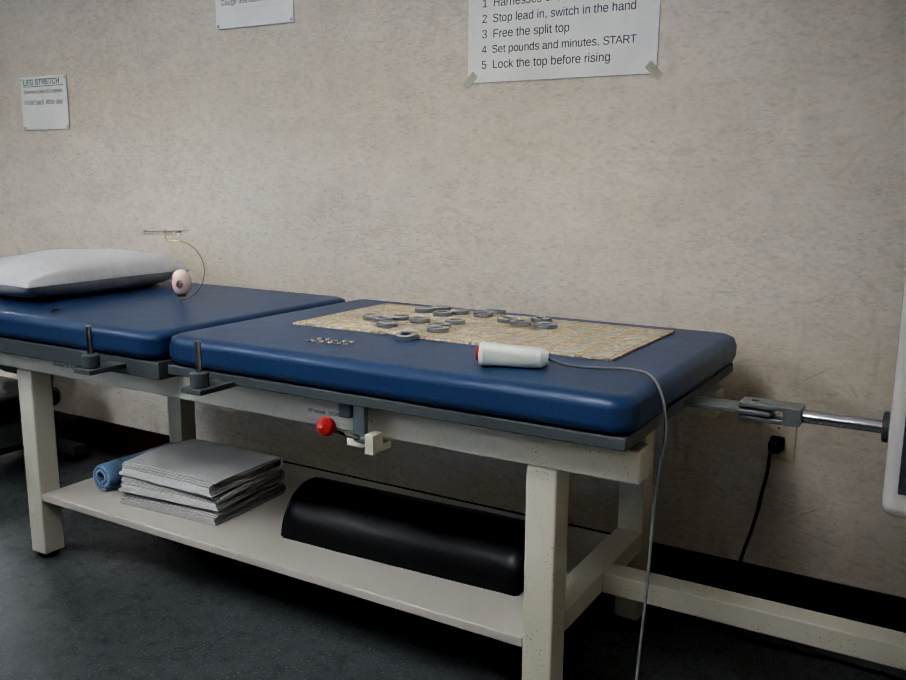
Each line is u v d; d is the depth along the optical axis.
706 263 1.866
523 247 2.080
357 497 1.841
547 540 1.411
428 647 1.756
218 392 1.746
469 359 1.486
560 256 2.035
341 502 1.837
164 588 1.997
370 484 2.193
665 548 2.009
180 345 1.673
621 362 1.471
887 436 1.337
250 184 2.486
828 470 1.805
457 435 1.470
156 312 1.966
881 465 1.752
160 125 2.631
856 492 1.784
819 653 1.744
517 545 1.643
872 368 1.732
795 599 1.875
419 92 2.158
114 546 2.220
